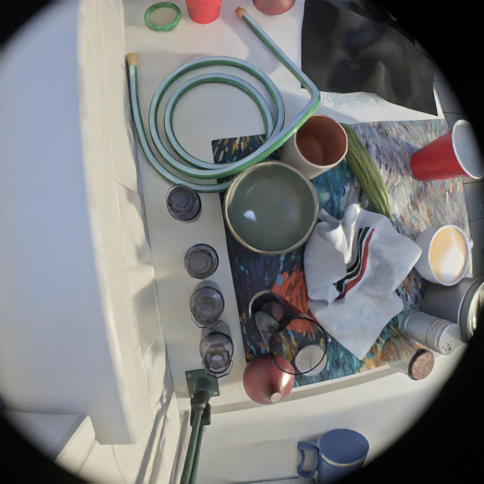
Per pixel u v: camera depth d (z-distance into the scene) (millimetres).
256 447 391
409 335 371
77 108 158
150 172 409
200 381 377
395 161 410
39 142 158
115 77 336
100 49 280
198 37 419
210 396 357
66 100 159
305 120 318
